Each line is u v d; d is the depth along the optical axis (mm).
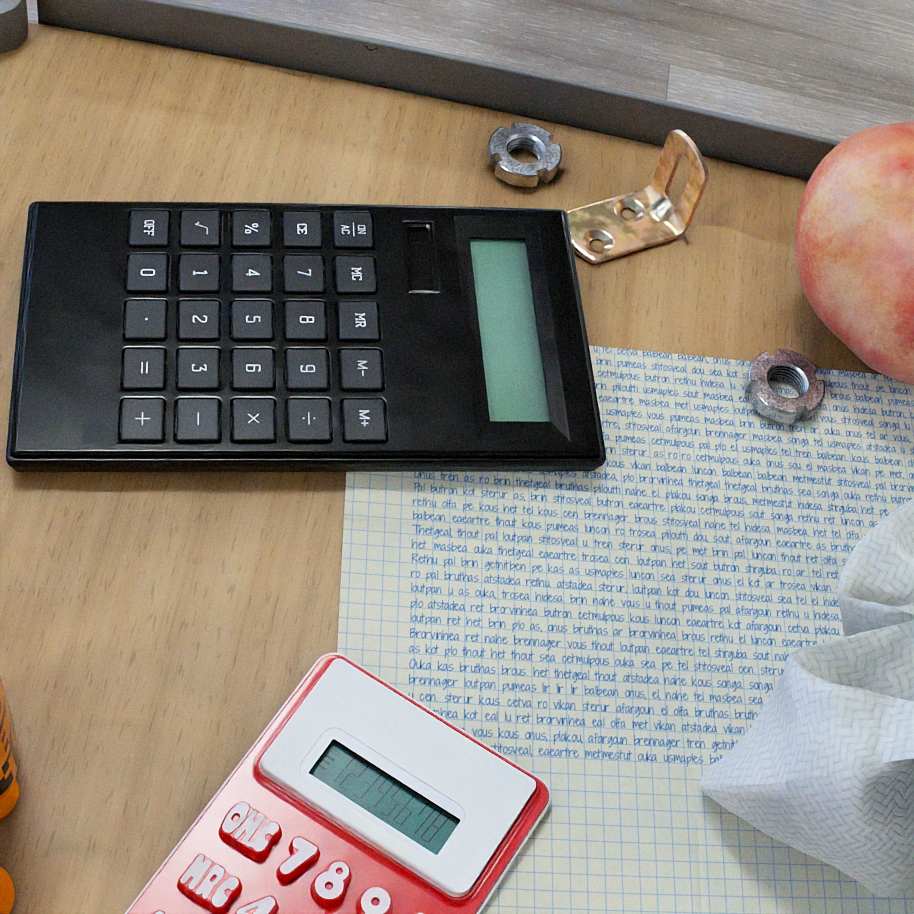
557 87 568
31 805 420
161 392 481
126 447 469
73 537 465
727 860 436
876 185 485
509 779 432
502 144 560
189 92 566
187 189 541
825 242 498
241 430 476
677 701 461
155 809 424
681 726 457
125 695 441
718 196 572
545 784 437
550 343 509
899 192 482
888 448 521
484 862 418
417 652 459
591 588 478
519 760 445
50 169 539
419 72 573
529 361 508
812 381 521
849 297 499
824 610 484
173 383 483
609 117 576
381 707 439
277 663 452
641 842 436
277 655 453
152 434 471
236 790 424
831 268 499
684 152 537
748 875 435
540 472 497
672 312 540
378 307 510
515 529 485
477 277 524
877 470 515
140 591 458
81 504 471
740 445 513
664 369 525
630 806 442
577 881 428
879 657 416
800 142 570
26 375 478
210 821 418
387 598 467
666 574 484
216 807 420
